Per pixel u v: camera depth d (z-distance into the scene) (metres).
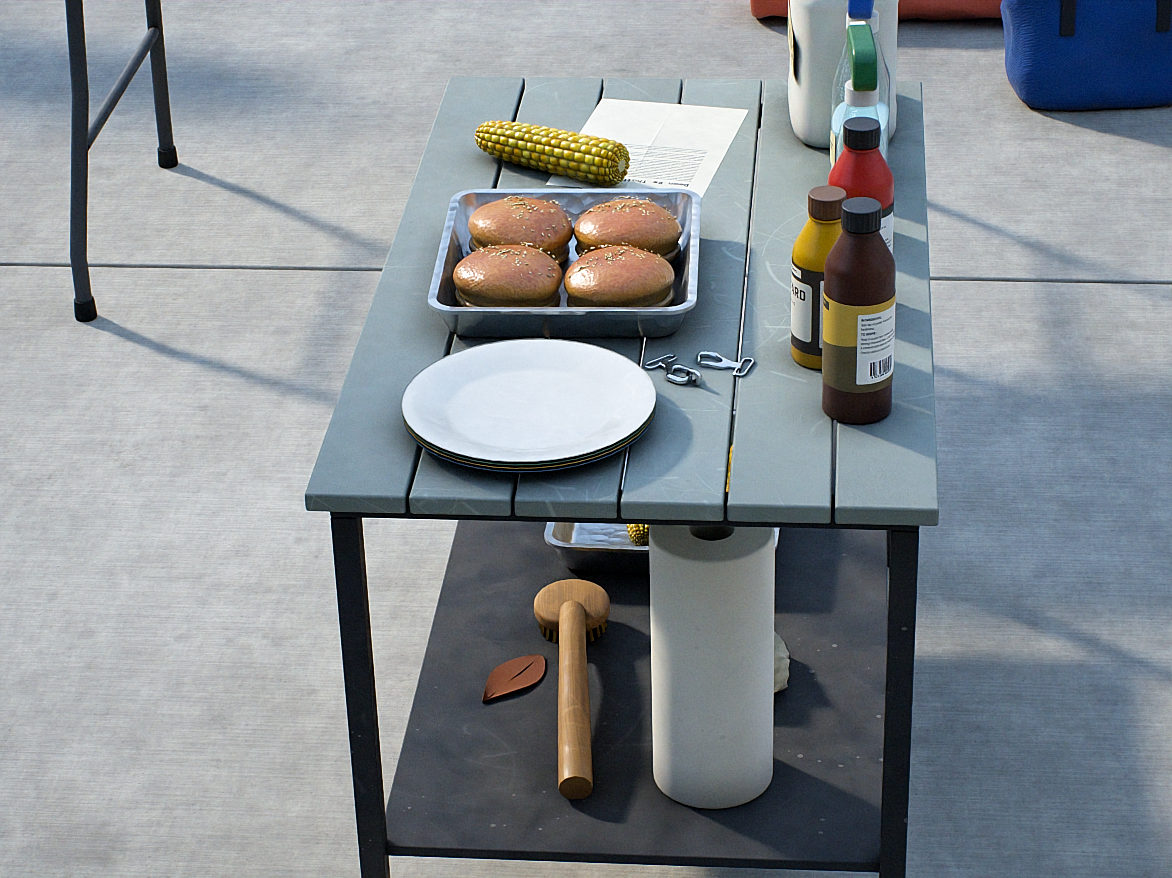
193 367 3.902
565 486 2.370
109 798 3.030
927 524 2.330
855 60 2.655
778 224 2.813
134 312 4.057
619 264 2.613
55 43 5.008
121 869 2.921
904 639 2.422
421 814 2.644
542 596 2.903
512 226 2.703
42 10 5.158
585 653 2.801
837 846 2.584
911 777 3.025
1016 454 3.629
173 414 3.784
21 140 4.625
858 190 2.555
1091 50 4.547
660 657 2.585
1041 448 3.641
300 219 4.321
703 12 5.053
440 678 2.842
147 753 3.101
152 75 4.419
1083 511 3.500
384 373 2.557
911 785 3.013
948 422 3.708
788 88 3.055
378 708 3.166
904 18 4.971
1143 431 3.673
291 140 4.592
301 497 3.582
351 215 4.329
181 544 3.489
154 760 3.089
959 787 3.007
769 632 2.578
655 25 5.003
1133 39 4.545
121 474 3.646
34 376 3.891
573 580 2.926
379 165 4.494
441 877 2.896
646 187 2.900
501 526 3.099
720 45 4.910
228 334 3.987
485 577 3.008
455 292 2.656
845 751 2.714
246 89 4.791
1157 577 3.362
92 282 4.148
